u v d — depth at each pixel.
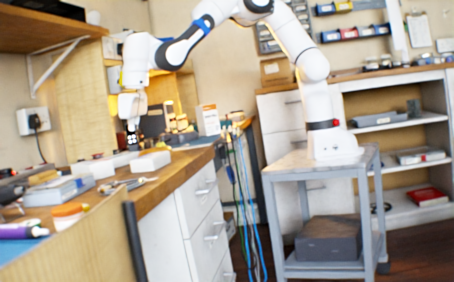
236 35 2.665
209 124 1.687
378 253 1.480
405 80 2.023
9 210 0.746
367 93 2.548
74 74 1.436
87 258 0.397
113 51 1.517
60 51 1.576
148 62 1.311
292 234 2.279
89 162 1.039
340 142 1.463
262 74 2.286
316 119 1.491
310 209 2.173
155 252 0.985
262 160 2.743
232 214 2.625
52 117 1.475
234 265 2.130
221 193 2.818
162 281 0.993
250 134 2.657
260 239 2.466
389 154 2.478
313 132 1.505
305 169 1.394
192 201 1.038
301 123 2.124
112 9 2.135
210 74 2.726
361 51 2.546
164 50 1.229
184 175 0.987
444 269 1.564
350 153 1.453
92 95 1.434
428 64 2.035
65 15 1.251
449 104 1.989
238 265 2.121
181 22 2.712
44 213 0.680
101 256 0.432
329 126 1.481
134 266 0.539
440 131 2.187
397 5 2.175
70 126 1.465
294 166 1.447
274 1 1.427
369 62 2.546
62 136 1.505
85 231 0.402
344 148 1.462
